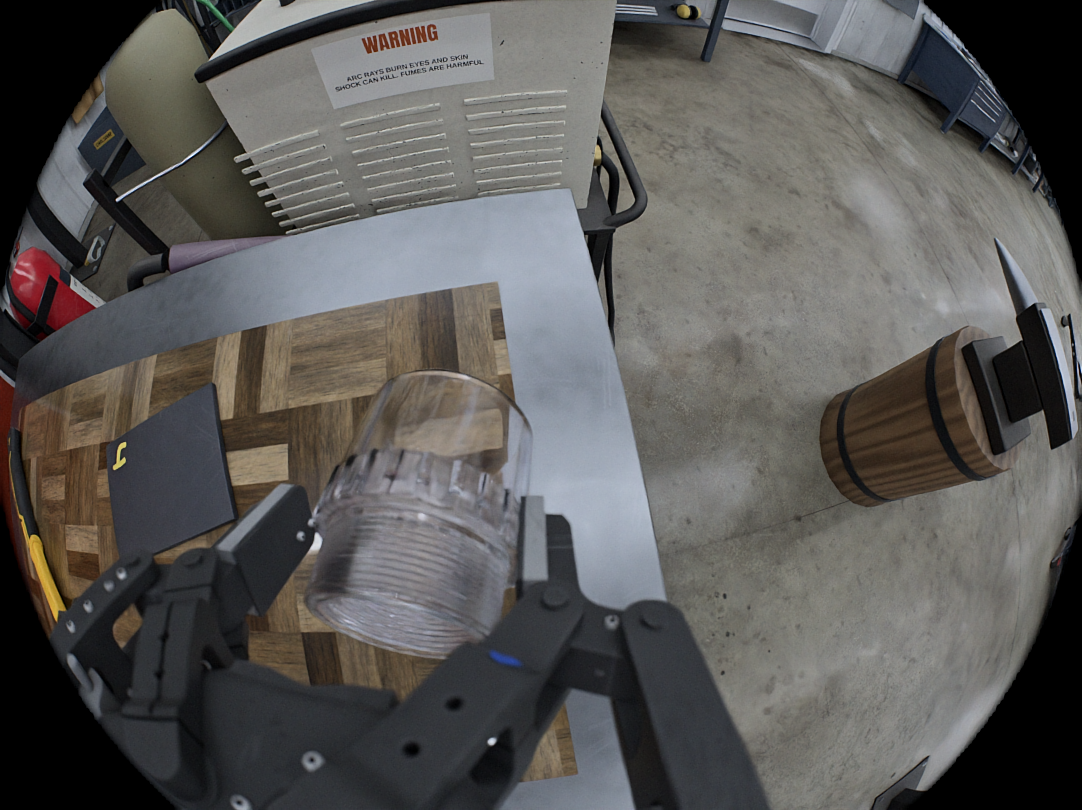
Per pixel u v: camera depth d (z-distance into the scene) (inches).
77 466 8.77
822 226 55.95
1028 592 35.54
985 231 61.55
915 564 39.69
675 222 54.46
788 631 37.98
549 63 16.09
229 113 14.02
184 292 10.92
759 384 47.03
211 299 10.81
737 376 47.29
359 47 13.36
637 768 2.08
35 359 10.14
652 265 51.92
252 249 11.39
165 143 15.40
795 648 37.30
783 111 66.30
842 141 64.79
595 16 13.86
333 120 16.61
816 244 54.59
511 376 9.99
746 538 41.39
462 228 11.54
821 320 50.24
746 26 80.89
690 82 67.32
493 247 11.32
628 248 52.69
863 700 34.41
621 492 9.29
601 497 9.25
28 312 11.27
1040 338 17.43
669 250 52.81
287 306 10.70
